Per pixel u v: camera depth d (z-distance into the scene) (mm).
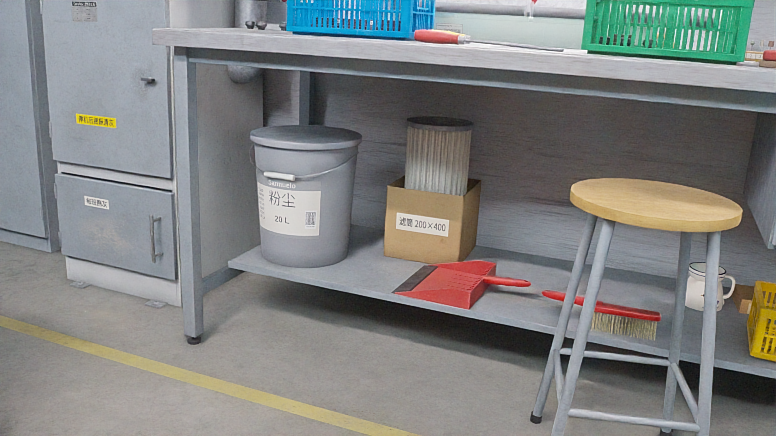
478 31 1671
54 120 2109
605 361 1910
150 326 1981
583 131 2042
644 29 1528
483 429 1562
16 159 2441
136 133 1996
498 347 1965
